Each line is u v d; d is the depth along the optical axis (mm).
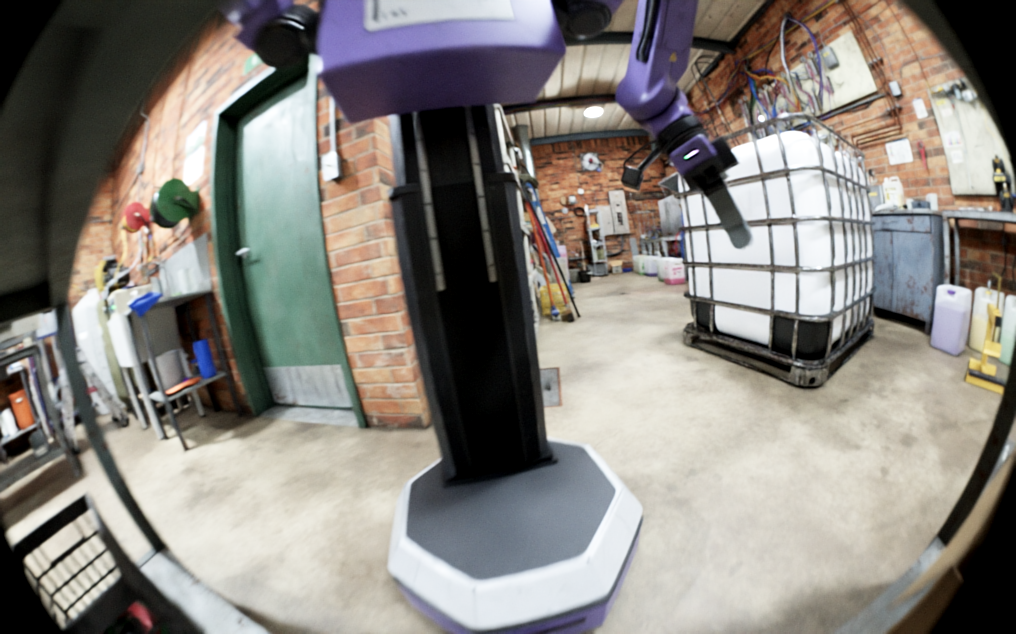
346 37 259
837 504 356
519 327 551
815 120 644
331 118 1060
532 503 493
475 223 511
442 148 485
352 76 292
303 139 1277
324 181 1146
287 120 1269
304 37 271
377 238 1158
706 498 617
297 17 244
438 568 365
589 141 6589
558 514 454
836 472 446
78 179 53
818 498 415
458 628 320
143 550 329
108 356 1233
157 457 897
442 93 393
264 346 1578
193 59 1115
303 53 304
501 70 350
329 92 311
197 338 1527
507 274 533
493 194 508
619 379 1494
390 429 1319
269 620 333
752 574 341
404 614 435
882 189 976
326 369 1513
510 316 546
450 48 288
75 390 193
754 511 501
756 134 2743
